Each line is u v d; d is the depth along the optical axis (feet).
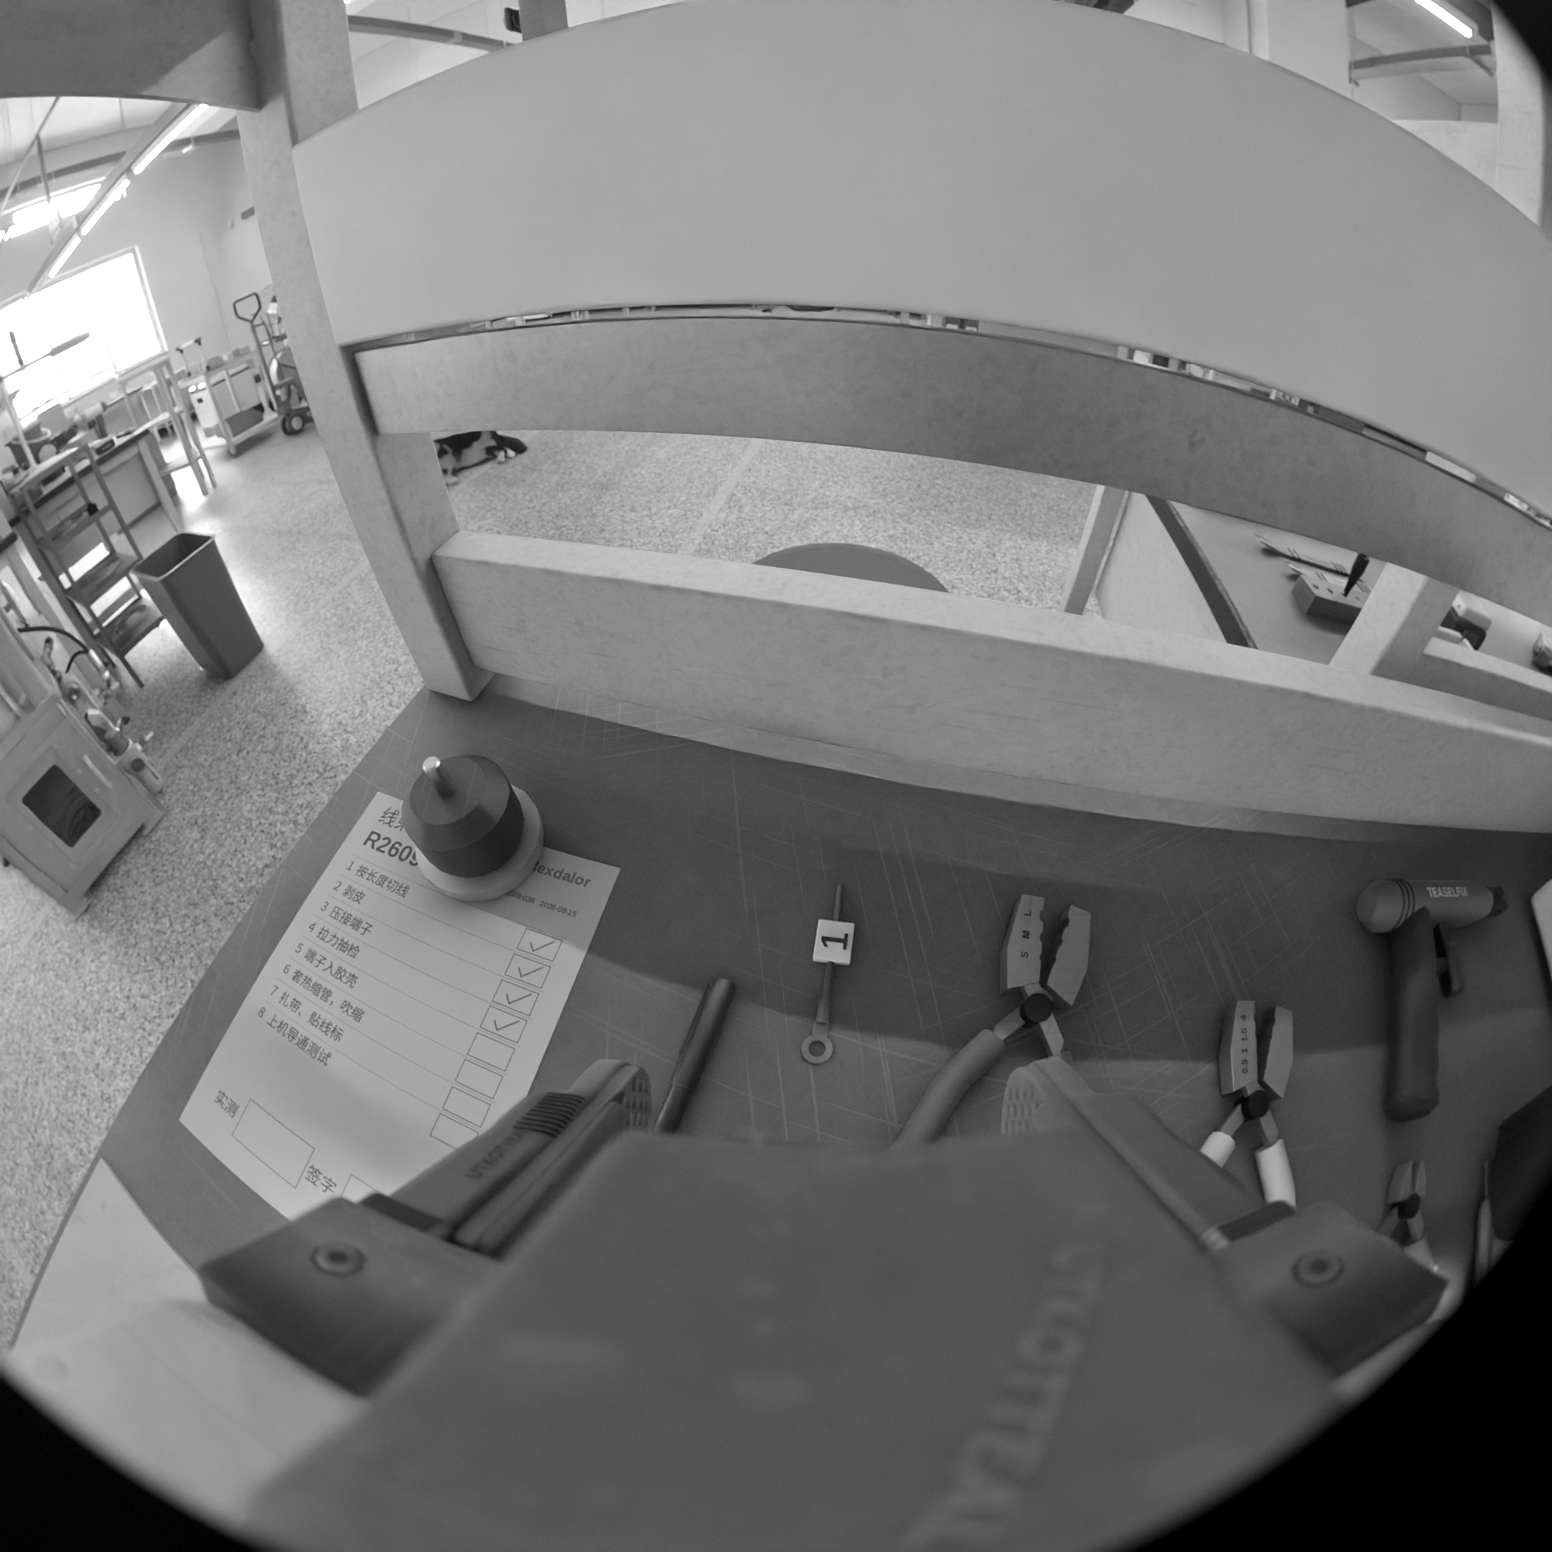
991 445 0.515
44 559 4.447
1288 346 0.306
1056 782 0.789
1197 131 0.239
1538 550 0.216
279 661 5.472
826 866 0.806
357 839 0.873
